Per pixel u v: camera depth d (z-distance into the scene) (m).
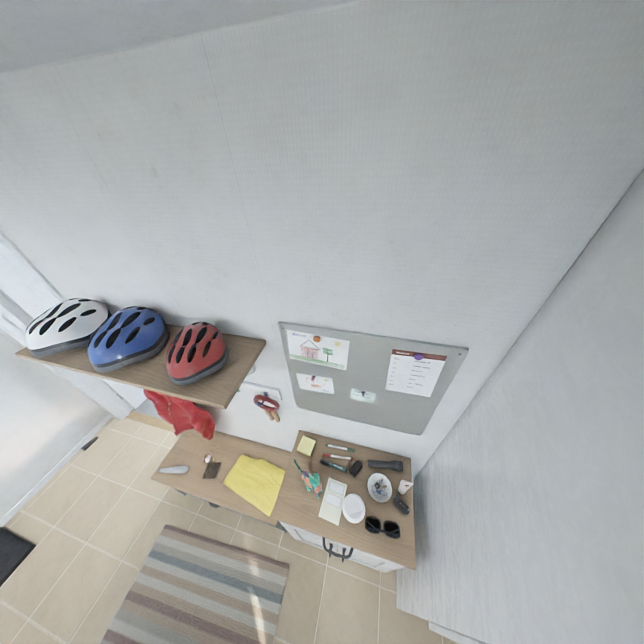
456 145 0.359
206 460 1.374
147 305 0.869
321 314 0.664
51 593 1.381
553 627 0.363
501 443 0.552
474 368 0.643
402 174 0.401
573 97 0.300
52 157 0.565
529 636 0.404
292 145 0.417
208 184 0.505
